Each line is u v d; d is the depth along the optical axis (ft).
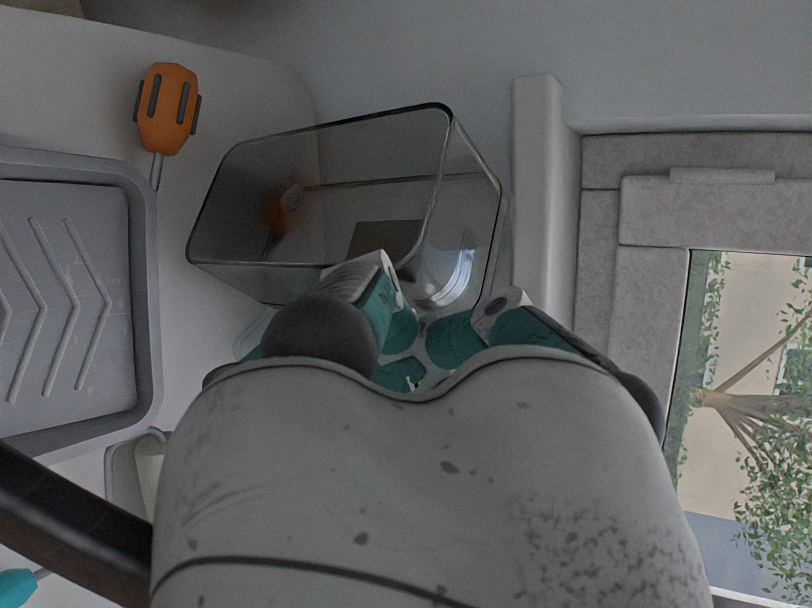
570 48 0.980
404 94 1.221
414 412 0.188
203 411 0.180
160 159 0.840
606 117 0.982
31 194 0.611
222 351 1.102
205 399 0.186
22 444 0.613
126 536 0.164
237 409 0.172
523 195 1.000
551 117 0.934
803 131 1.017
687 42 0.856
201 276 1.027
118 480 0.876
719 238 1.111
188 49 0.918
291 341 0.208
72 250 0.670
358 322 0.222
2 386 0.603
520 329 0.340
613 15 0.915
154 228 0.748
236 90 1.049
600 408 0.169
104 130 0.787
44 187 0.625
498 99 1.096
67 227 0.657
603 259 1.349
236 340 1.139
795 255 1.109
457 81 1.137
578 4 0.944
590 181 1.313
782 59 0.772
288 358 0.197
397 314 0.405
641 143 1.214
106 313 0.722
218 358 1.093
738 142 1.086
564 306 1.269
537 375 0.178
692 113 0.889
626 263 1.252
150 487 0.861
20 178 0.603
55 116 0.704
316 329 0.209
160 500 0.171
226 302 1.100
